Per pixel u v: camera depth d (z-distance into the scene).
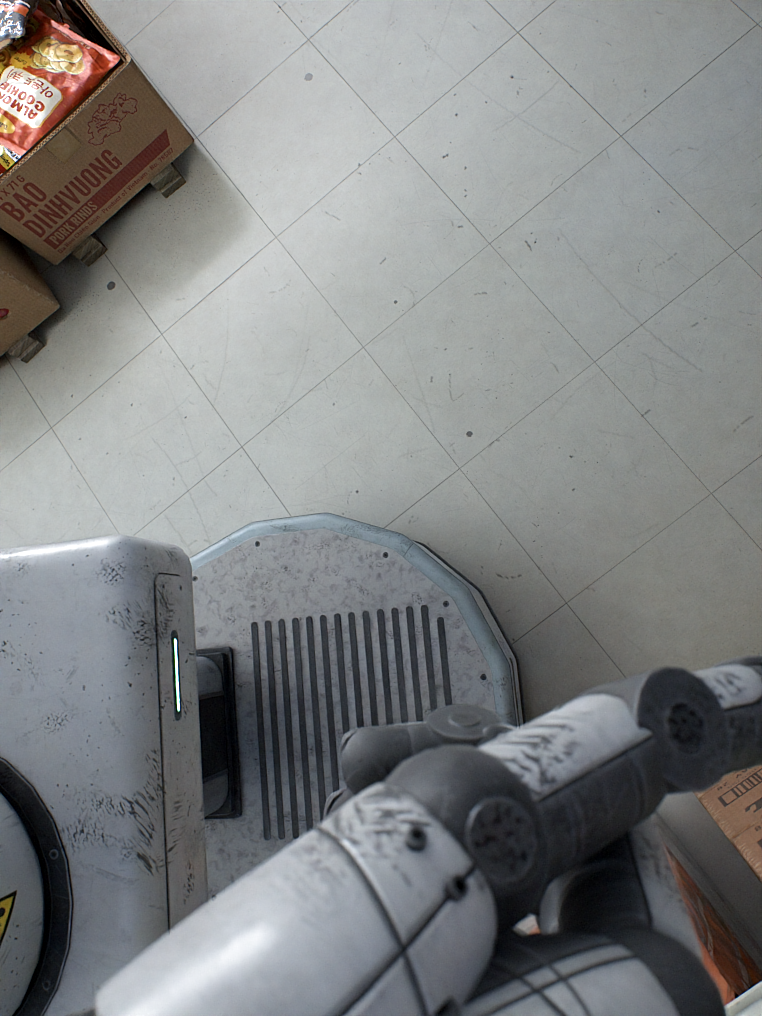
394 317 1.475
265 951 0.101
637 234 1.393
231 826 1.144
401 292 1.478
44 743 0.403
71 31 1.488
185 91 1.649
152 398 1.567
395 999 0.099
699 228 1.370
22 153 1.433
